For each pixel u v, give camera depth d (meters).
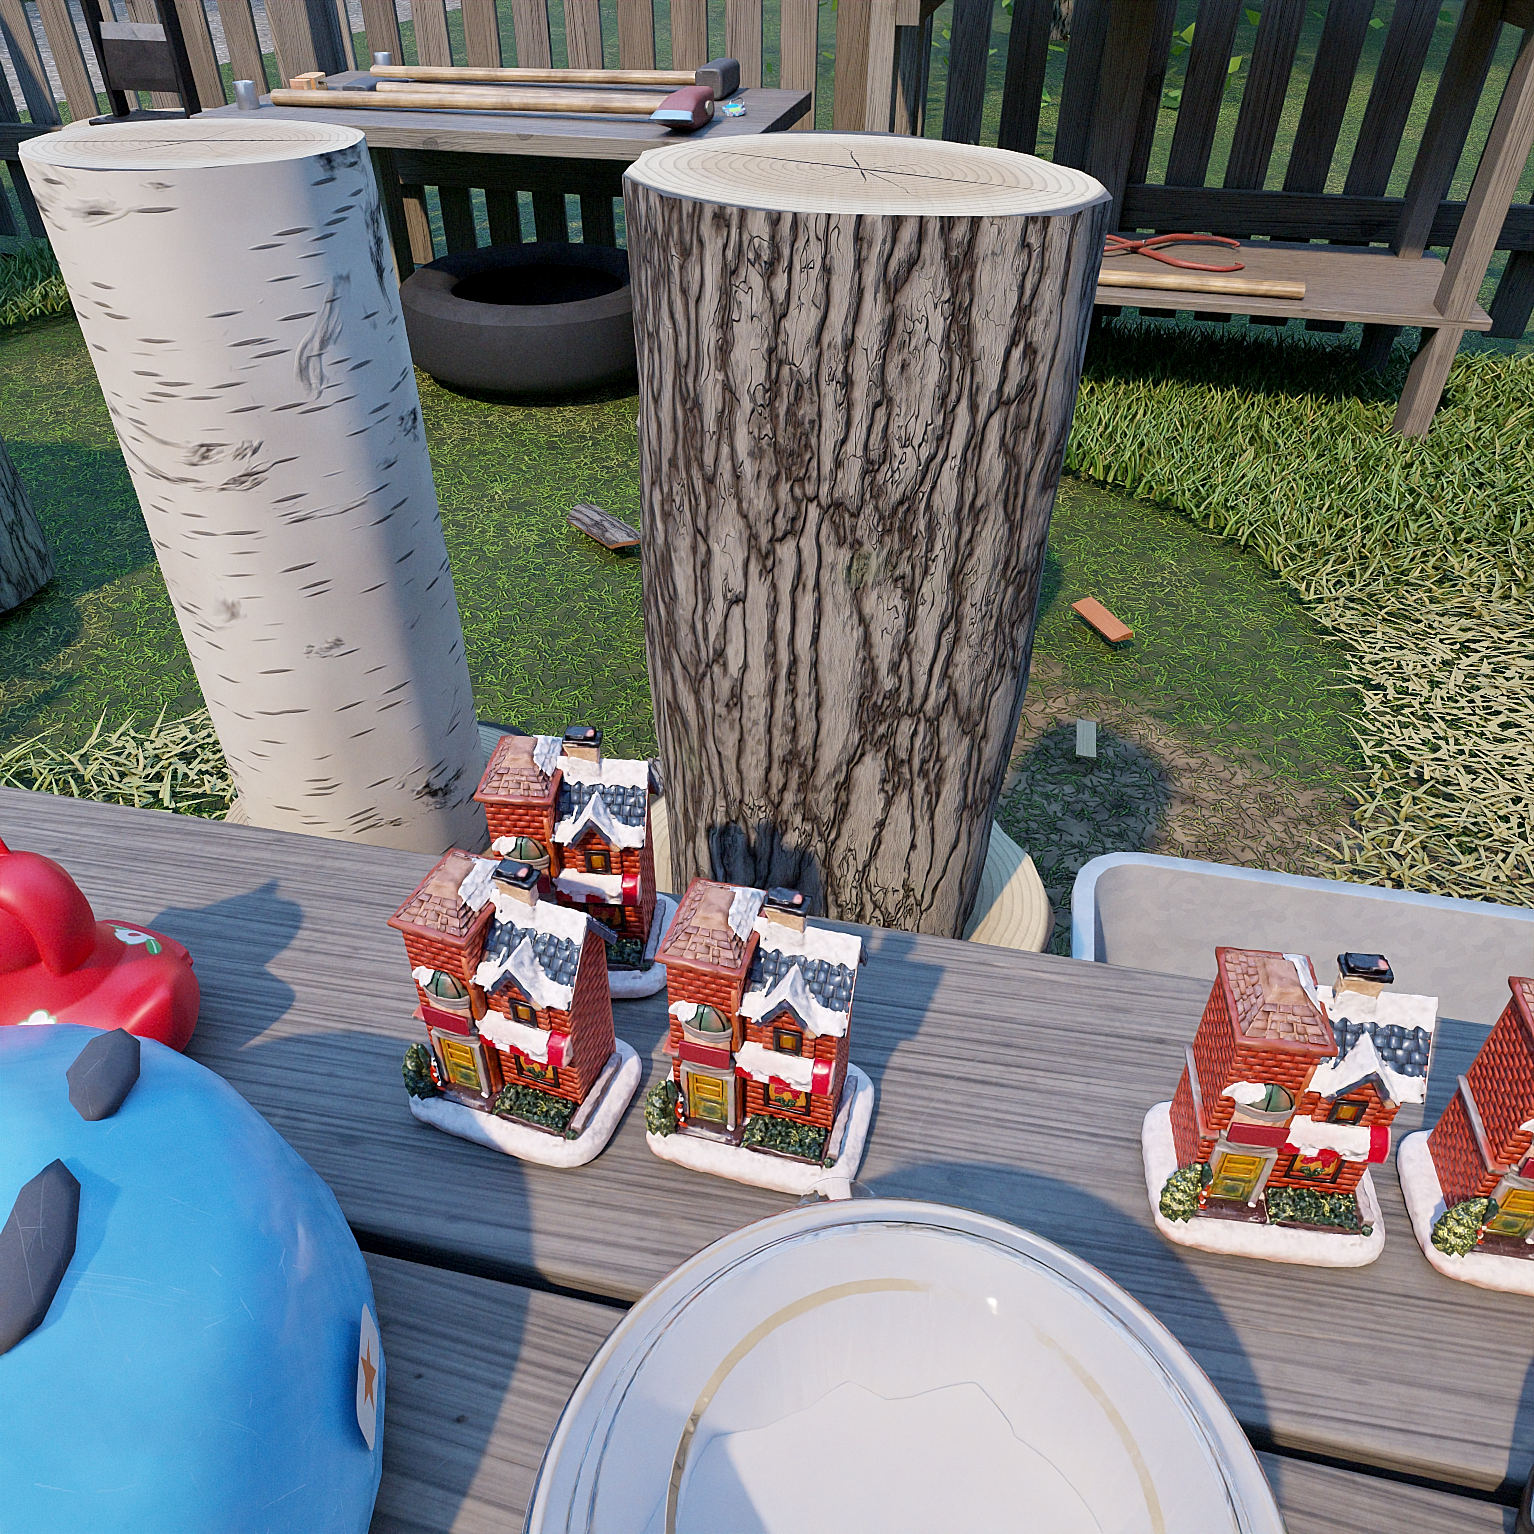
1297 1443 0.328
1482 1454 0.321
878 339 0.438
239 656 0.590
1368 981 0.324
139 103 2.999
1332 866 1.327
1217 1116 0.345
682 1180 0.385
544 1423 0.325
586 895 0.429
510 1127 0.388
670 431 0.480
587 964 0.371
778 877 0.601
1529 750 1.515
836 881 0.606
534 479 2.222
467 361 2.423
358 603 0.600
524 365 2.408
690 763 0.595
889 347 0.440
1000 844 0.761
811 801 0.571
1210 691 1.673
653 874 0.460
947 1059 0.425
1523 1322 0.350
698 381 0.459
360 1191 0.381
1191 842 1.416
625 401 2.543
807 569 0.495
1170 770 1.527
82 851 0.509
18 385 2.590
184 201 0.473
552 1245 0.367
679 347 0.456
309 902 0.486
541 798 0.402
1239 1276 0.361
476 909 0.356
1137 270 2.333
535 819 0.409
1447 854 1.402
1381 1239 0.361
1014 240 0.422
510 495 2.166
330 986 0.450
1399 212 2.513
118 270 0.484
